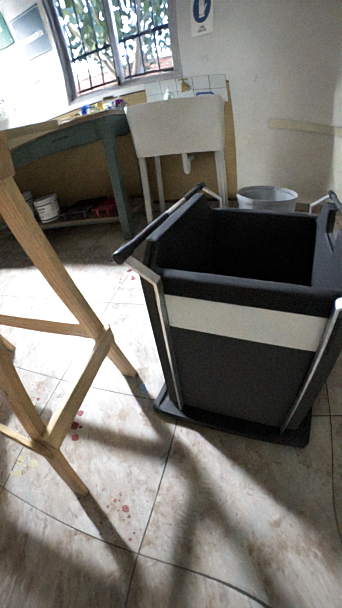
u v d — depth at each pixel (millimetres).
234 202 1877
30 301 1242
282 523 386
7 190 293
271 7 971
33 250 389
